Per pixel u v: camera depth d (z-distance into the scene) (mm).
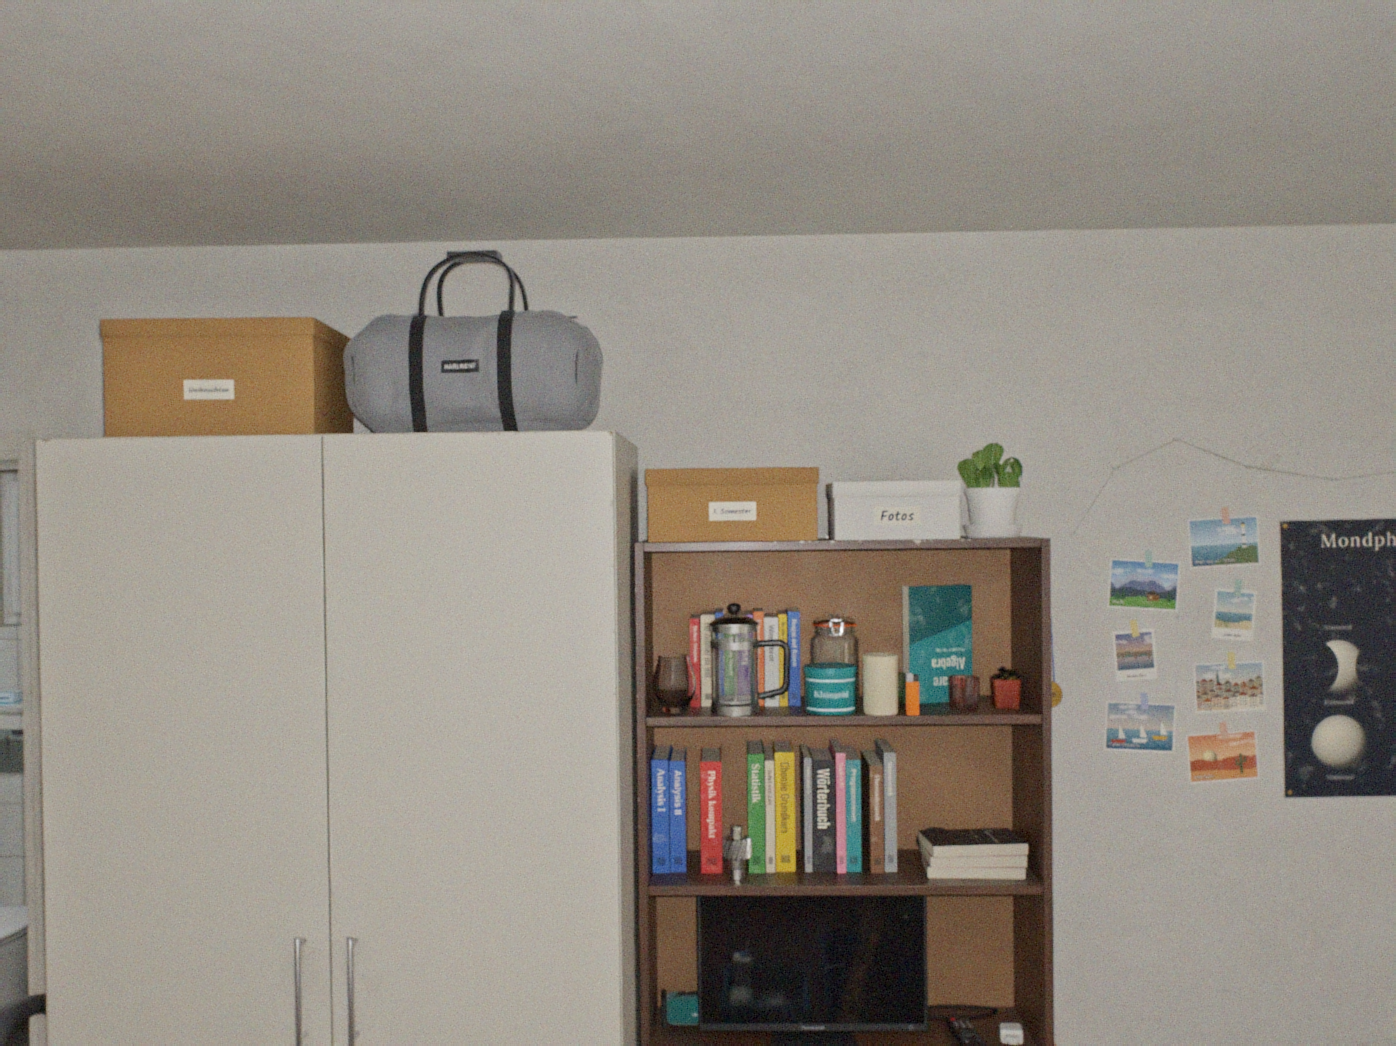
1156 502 2692
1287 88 1788
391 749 2156
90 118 1857
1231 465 2685
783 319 2710
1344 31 1574
